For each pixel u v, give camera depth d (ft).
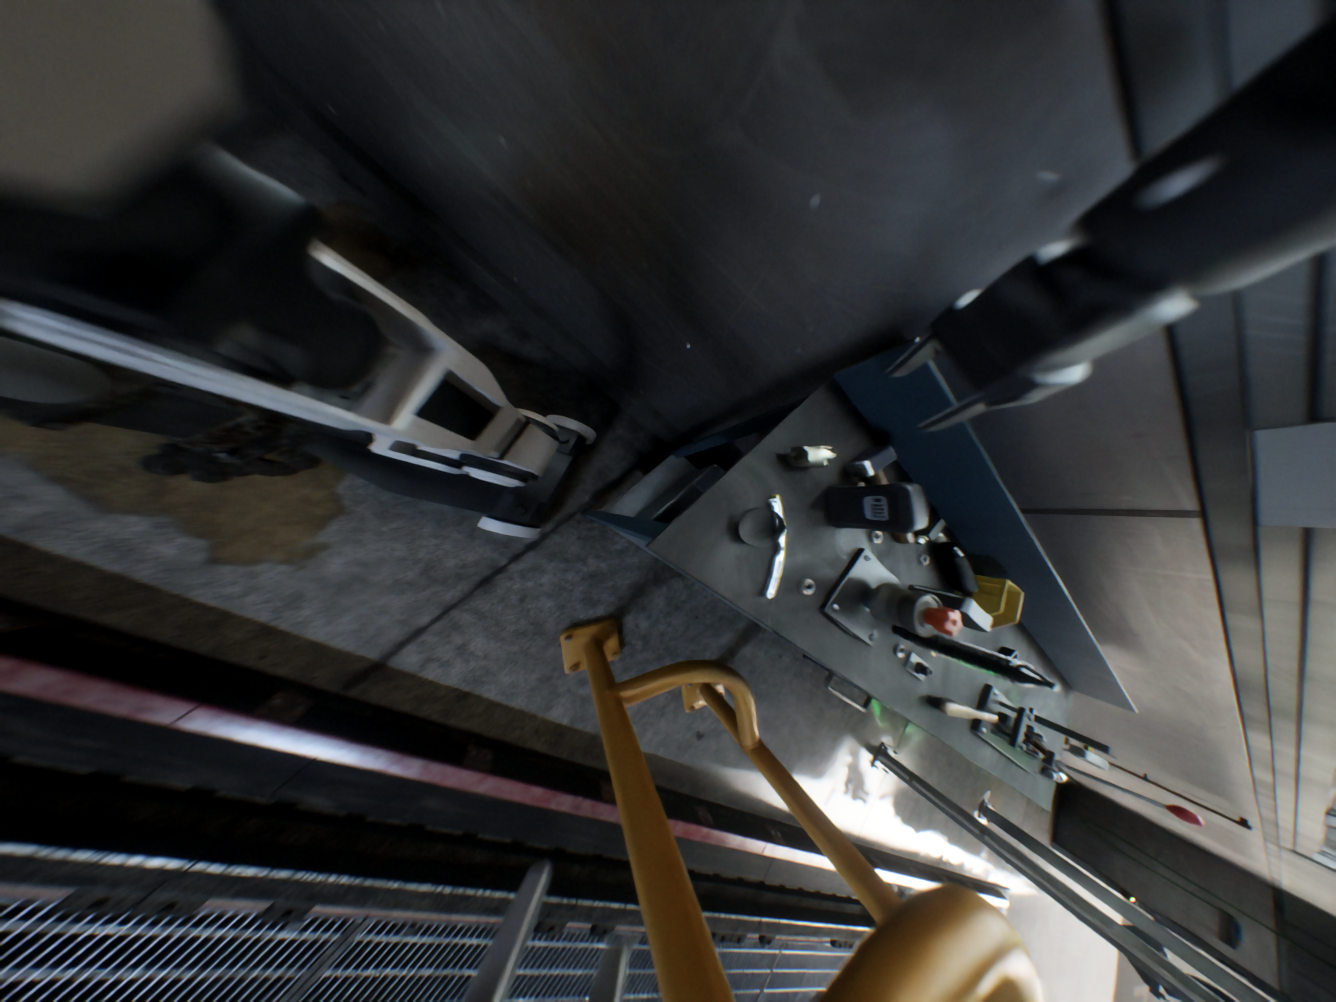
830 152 1.175
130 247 0.410
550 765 3.422
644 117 1.392
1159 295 0.454
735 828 4.306
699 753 4.430
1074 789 11.960
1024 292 0.547
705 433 3.694
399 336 0.986
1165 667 2.771
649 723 4.090
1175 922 9.112
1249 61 0.695
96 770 2.099
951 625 1.246
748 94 1.161
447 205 2.659
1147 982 7.079
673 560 1.109
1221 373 1.118
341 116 2.428
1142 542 1.855
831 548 1.526
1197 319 1.045
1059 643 2.667
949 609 1.298
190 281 0.443
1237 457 1.290
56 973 2.057
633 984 3.888
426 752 2.742
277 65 2.331
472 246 2.983
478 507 2.817
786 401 2.471
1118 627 2.648
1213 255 0.370
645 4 1.109
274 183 0.485
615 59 1.278
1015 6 0.785
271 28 2.072
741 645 4.863
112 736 2.133
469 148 2.039
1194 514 1.566
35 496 2.084
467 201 2.482
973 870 8.254
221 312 0.487
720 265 1.796
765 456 1.340
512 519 2.821
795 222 1.424
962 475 1.677
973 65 0.880
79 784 2.099
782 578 1.361
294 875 2.352
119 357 0.544
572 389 3.785
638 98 1.346
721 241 1.676
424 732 2.909
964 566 1.904
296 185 2.726
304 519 2.671
